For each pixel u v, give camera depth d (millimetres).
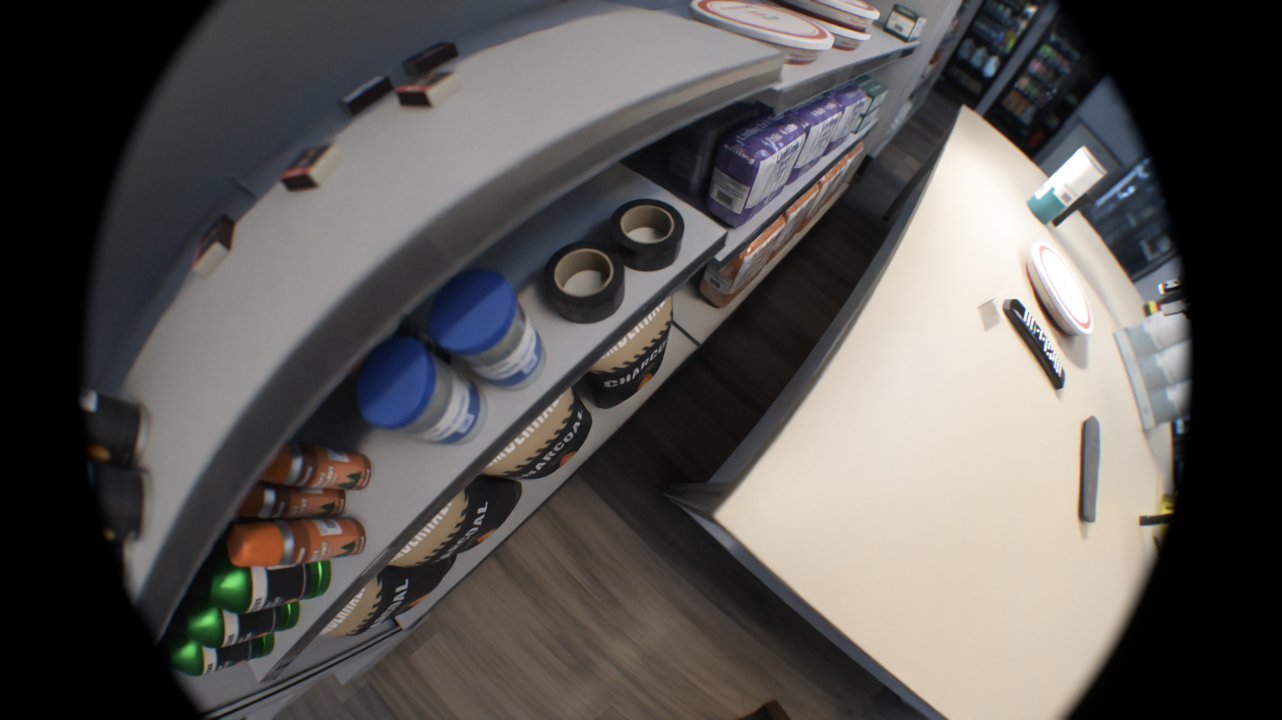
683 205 546
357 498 362
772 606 805
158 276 156
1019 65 1431
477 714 656
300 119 217
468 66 227
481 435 402
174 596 80
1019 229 459
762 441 761
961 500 269
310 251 143
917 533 261
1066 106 1393
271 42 134
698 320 970
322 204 159
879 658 215
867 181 1491
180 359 117
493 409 414
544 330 456
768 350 1101
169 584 76
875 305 359
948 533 257
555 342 449
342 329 139
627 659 753
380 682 658
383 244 141
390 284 149
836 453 295
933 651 208
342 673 550
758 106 559
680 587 835
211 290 138
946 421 304
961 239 420
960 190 481
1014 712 146
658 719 676
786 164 553
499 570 842
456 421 336
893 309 358
